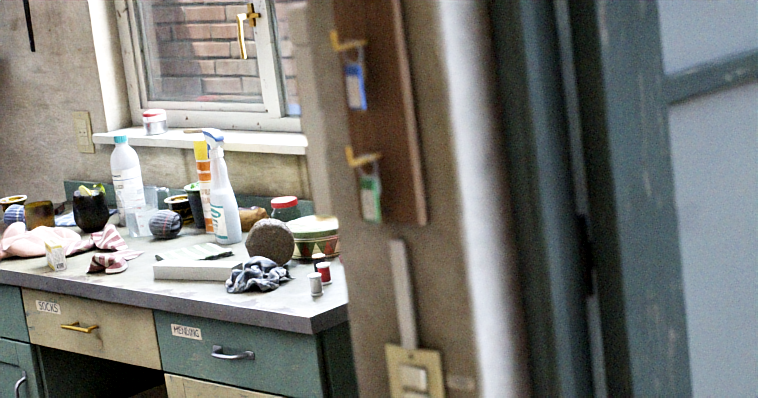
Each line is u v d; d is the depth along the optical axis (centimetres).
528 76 174.2
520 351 182.6
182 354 377.9
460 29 172.6
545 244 177.9
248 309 354.1
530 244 179.2
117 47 475.9
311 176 197.8
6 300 423.7
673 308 188.4
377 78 176.1
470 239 175.7
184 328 375.0
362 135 179.7
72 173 490.9
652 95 183.1
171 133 458.9
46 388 424.5
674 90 186.3
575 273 183.7
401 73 173.7
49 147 495.8
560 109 180.1
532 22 174.1
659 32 183.2
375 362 188.9
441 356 181.5
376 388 189.8
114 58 475.4
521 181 177.9
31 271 410.8
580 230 183.6
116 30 475.3
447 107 172.5
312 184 198.1
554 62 179.0
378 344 187.8
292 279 372.1
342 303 348.3
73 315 404.3
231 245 410.9
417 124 175.8
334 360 348.6
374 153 179.1
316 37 182.9
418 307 182.1
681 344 189.9
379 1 173.3
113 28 474.5
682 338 189.9
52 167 497.2
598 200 182.0
